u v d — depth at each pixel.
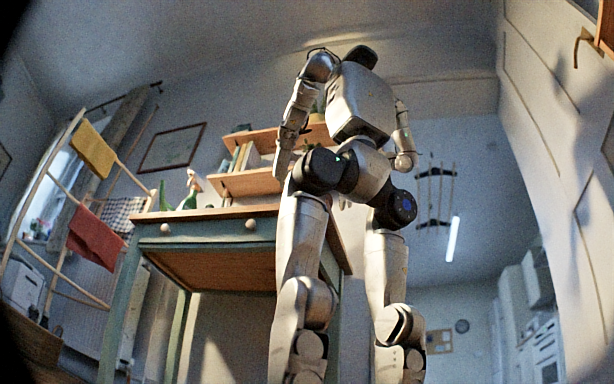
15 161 2.464
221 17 2.385
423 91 2.122
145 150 2.140
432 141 3.130
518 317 3.877
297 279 0.552
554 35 1.021
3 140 2.225
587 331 0.966
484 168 3.375
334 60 0.977
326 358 0.494
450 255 4.736
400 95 2.161
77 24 2.179
